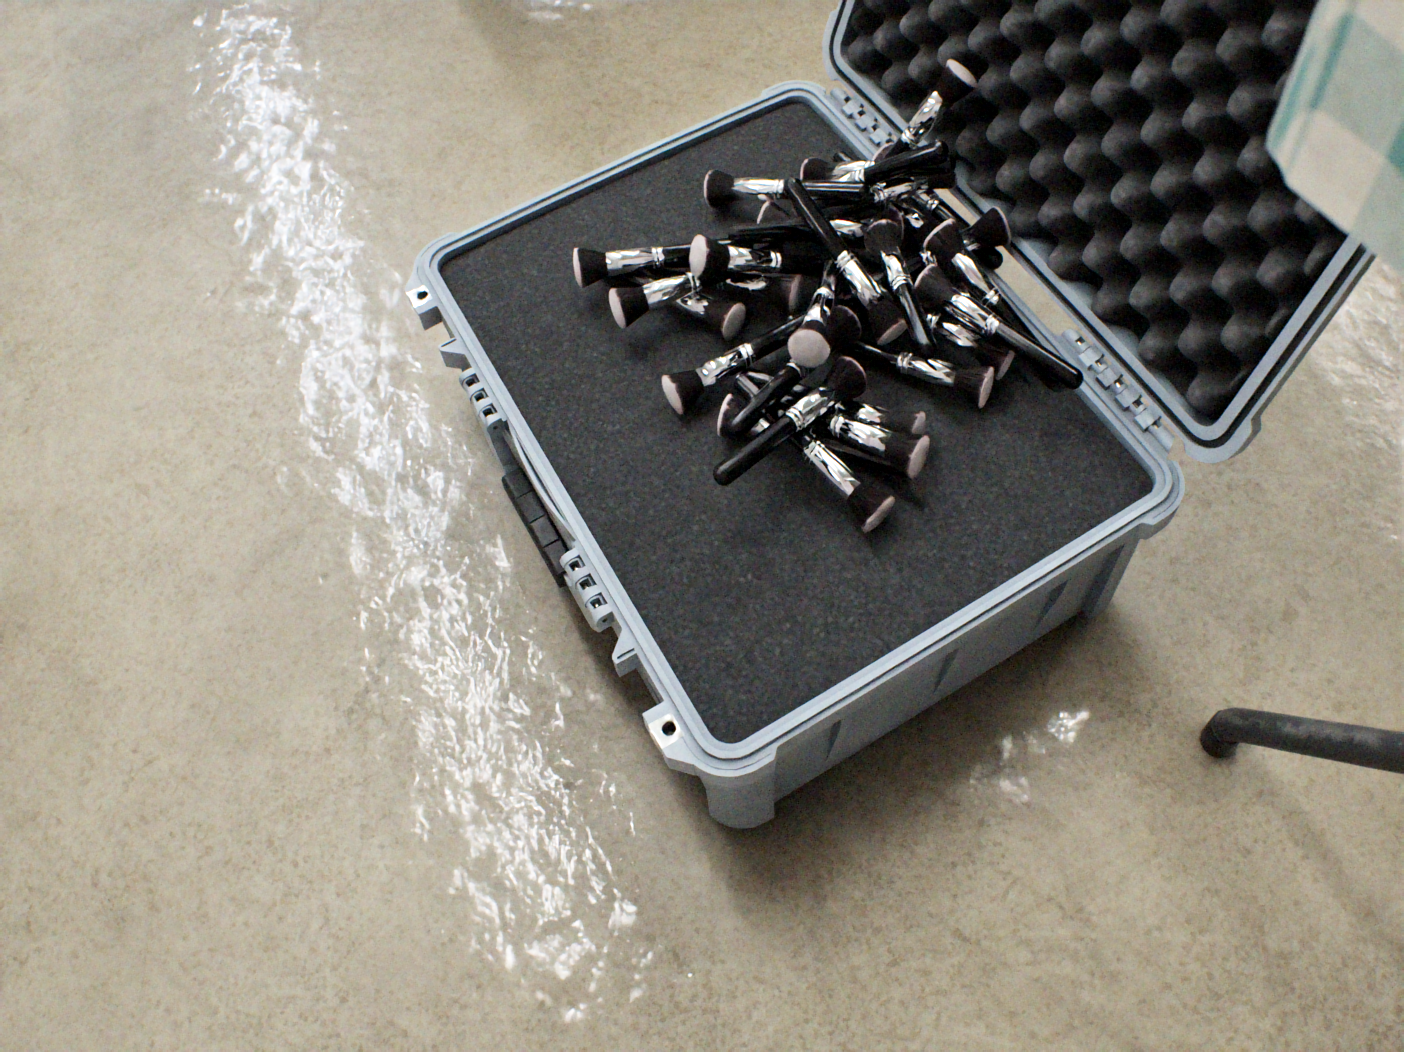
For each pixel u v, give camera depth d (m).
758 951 0.813
